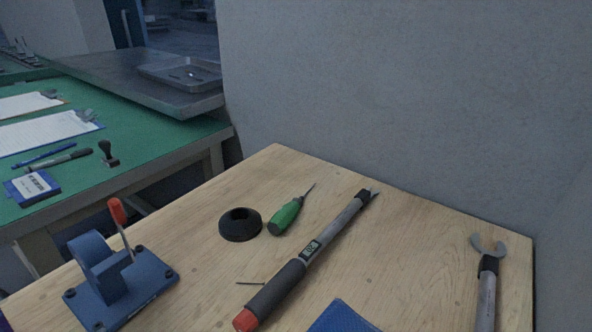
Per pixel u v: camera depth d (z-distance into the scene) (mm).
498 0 446
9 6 1699
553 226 496
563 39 422
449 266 480
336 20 608
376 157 688
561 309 364
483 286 421
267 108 828
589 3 393
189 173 1255
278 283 408
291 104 771
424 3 504
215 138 888
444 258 494
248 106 870
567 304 355
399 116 615
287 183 666
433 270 472
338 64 647
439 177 618
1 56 1634
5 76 1317
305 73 706
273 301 391
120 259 352
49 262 638
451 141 574
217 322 389
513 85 479
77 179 652
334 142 741
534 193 526
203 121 942
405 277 459
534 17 431
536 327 412
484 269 444
